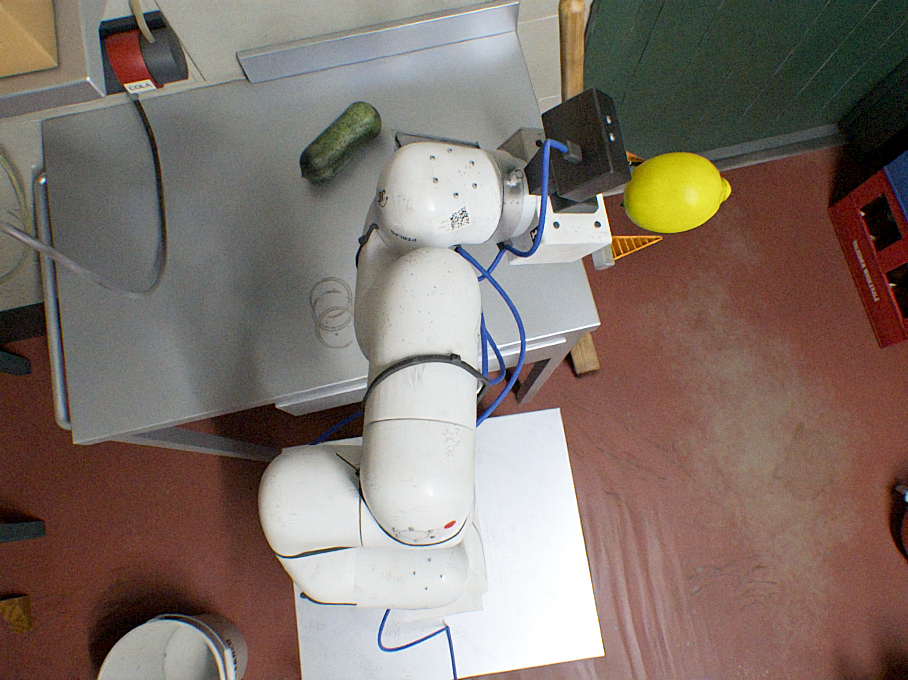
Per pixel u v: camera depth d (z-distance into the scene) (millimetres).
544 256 567
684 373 1798
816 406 1777
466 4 946
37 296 1568
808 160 1939
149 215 939
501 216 513
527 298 910
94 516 1718
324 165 910
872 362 1803
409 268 452
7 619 1634
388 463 409
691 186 588
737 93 1640
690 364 1803
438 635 897
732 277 1859
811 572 1682
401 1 912
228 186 949
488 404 1780
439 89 983
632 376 1796
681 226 611
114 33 835
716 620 1657
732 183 1923
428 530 421
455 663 887
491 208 504
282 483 490
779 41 1454
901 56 1649
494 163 508
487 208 502
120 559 1693
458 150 500
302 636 898
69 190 948
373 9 914
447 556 658
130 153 961
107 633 1653
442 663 890
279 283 916
